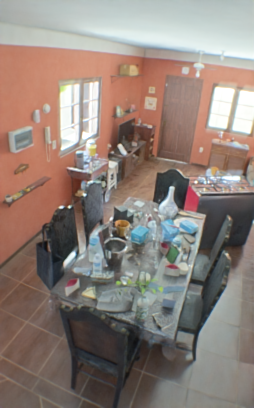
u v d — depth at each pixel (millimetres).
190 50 5267
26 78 2862
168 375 2228
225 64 5719
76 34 3502
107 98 4973
